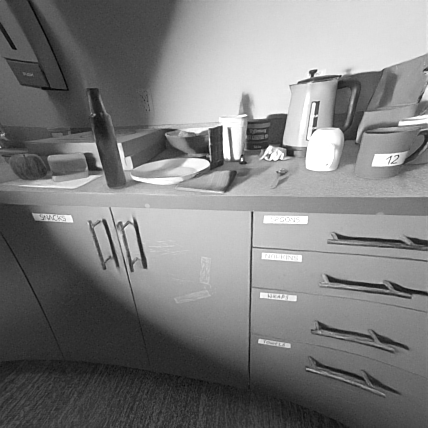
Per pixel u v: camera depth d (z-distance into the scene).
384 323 0.652
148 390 1.037
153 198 0.570
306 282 0.646
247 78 0.955
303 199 0.496
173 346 0.897
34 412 1.056
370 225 0.542
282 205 0.511
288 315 0.712
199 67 0.972
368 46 0.864
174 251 0.693
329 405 0.841
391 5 0.833
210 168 0.727
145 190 0.595
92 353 1.026
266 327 0.754
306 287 0.653
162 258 0.715
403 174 0.566
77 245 0.761
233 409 0.962
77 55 1.054
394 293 0.560
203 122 1.062
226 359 0.866
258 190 0.544
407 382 0.718
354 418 0.832
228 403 0.978
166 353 0.926
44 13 1.025
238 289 0.708
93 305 0.883
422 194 0.465
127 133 0.929
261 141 0.901
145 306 0.829
